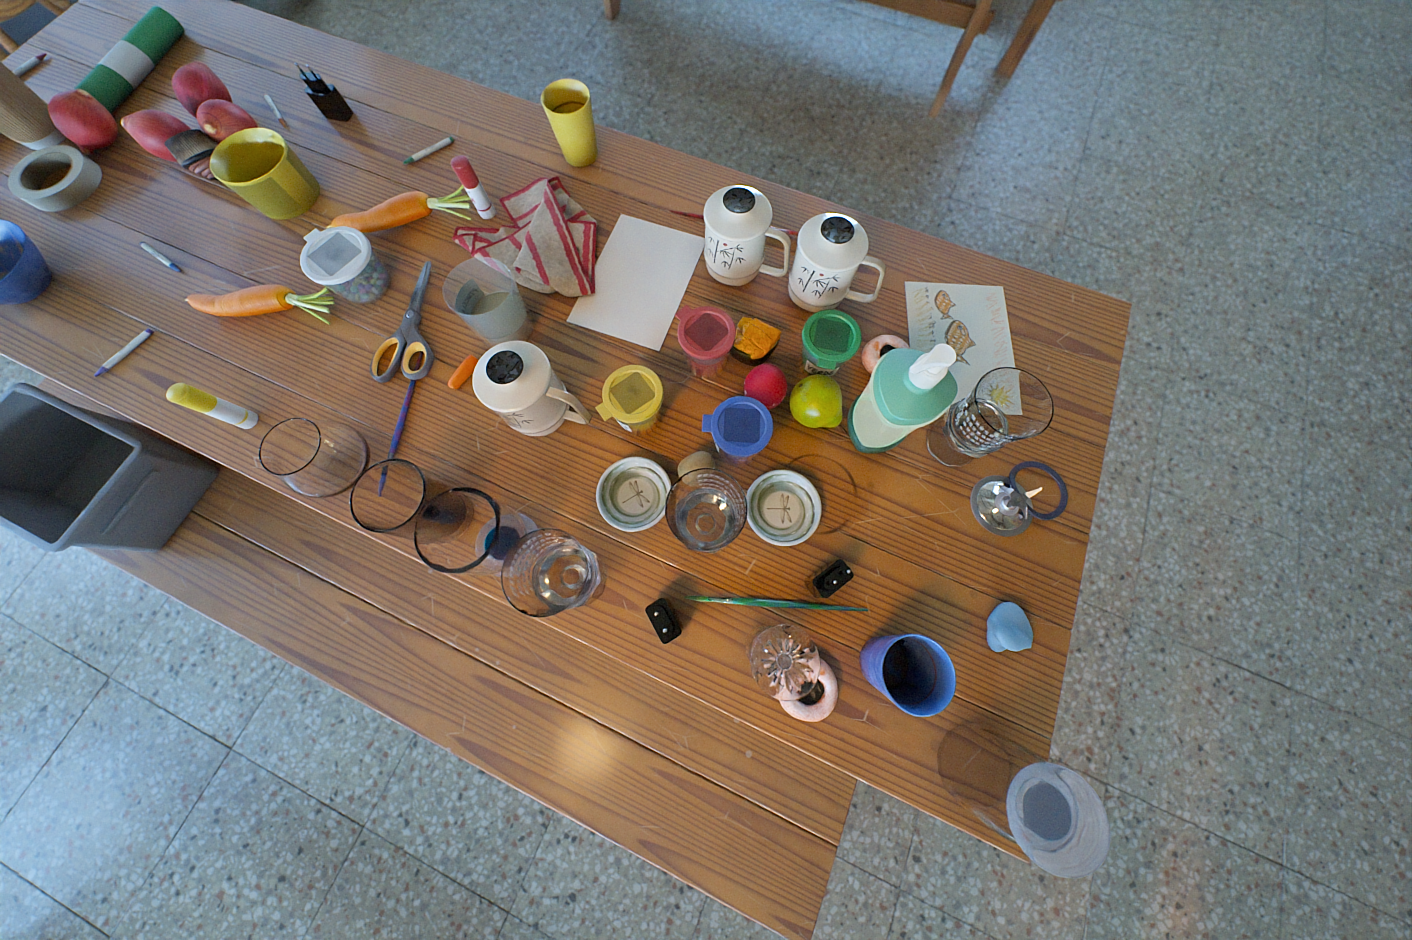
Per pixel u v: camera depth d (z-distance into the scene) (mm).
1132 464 1401
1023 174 1741
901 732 538
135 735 1192
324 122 830
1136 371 1494
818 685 535
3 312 713
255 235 756
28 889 1096
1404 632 1256
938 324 699
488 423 656
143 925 1076
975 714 544
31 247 691
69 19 915
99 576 1312
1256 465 1398
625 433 650
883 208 1695
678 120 1829
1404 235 1651
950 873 1100
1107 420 654
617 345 694
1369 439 1421
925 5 1637
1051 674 556
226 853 1117
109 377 679
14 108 757
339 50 886
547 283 702
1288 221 1671
